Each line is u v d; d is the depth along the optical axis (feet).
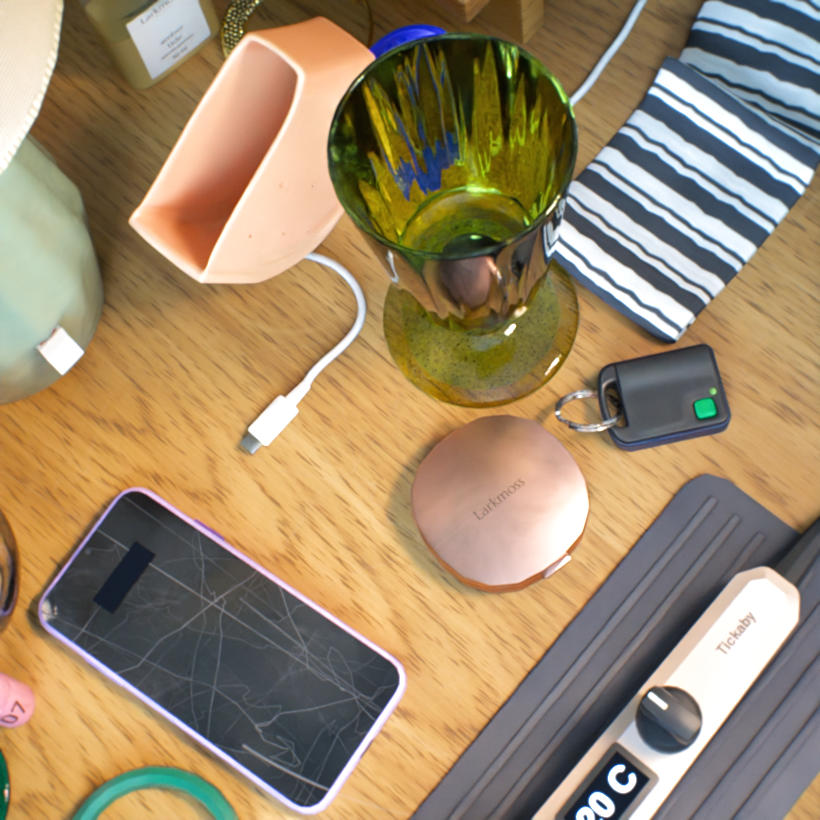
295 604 2.108
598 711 2.035
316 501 2.181
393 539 2.152
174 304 2.301
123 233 2.348
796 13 2.284
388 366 2.235
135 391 2.263
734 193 2.257
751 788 1.985
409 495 2.170
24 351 2.095
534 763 2.018
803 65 2.264
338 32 2.089
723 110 2.260
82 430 2.252
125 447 2.236
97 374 2.278
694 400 2.133
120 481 2.220
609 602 2.080
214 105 2.065
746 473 2.130
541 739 2.031
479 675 2.079
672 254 2.230
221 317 2.286
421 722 2.067
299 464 2.201
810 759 1.988
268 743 2.052
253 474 2.203
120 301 2.312
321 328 2.264
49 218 2.019
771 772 1.985
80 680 2.133
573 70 2.358
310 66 1.987
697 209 2.255
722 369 2.182
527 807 2.005
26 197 1.958
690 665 1.954
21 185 1.945
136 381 2.268
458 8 2.106
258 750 2.050
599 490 2.144
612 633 2.066
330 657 2.080
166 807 2.066
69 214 2.074
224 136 2.141
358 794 2.046
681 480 2.136
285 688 2.073
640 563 2.092
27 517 2.217
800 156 2.210
